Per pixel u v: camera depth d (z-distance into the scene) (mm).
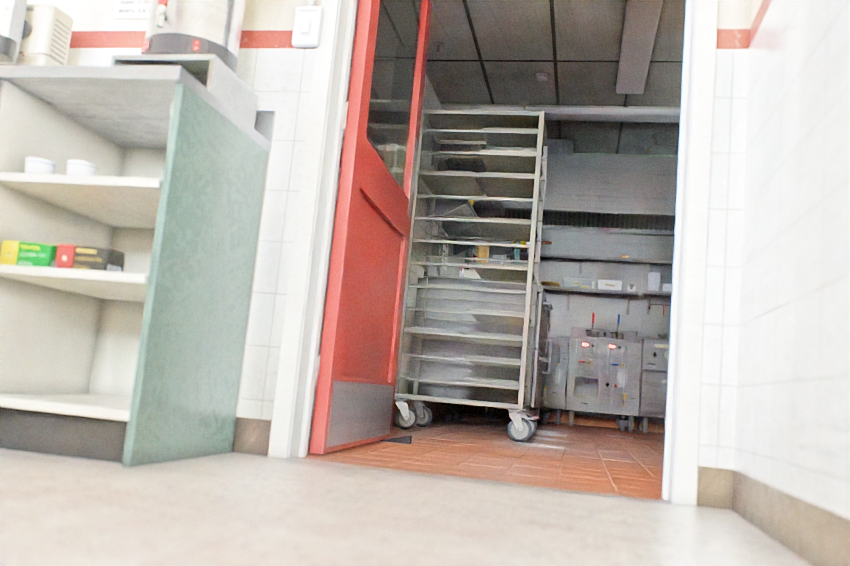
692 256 2000
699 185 2024
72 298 2169
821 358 1275
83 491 1318
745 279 1916
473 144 4760
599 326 8238
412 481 1887
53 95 1951
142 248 2307
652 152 8330
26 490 1277
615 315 8223
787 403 1462
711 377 1958
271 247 2244
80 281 1834
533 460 2887
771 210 1690
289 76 2317
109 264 1827
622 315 8209
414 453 2700
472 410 8365
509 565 1052
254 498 1412
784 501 1440
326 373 2315
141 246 2308
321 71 2285
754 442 1709
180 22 2055
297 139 2280
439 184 4458
